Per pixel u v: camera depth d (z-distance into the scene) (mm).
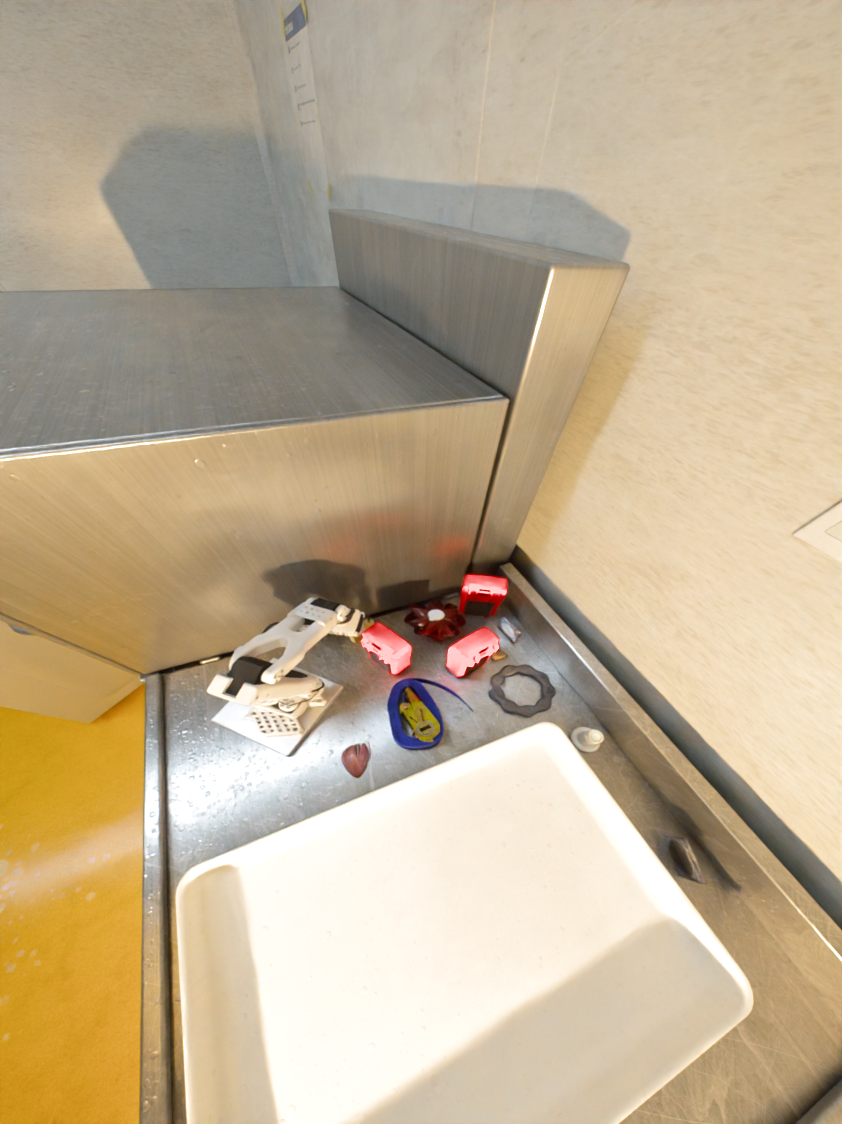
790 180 254
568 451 542
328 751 556
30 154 1148
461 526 572
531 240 462
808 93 234
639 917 441
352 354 475
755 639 397
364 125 701
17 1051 830
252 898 438
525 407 409
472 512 551
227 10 1061
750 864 423
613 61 318
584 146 365
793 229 261
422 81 525
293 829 456
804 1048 380
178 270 1477
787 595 353
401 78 562
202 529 402
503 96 422
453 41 454
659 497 436
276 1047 364
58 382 375
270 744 544
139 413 336
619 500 492
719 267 306
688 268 326
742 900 458
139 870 1052
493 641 567
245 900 436
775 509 335
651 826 508
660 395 390
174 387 379
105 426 317
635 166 332
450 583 730
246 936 416
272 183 1366
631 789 538
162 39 1065
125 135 1177
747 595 387
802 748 396
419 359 473
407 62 538
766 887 414
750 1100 356
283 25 840
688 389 363
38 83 1057
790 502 323
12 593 387
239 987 389
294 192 1227
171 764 534
